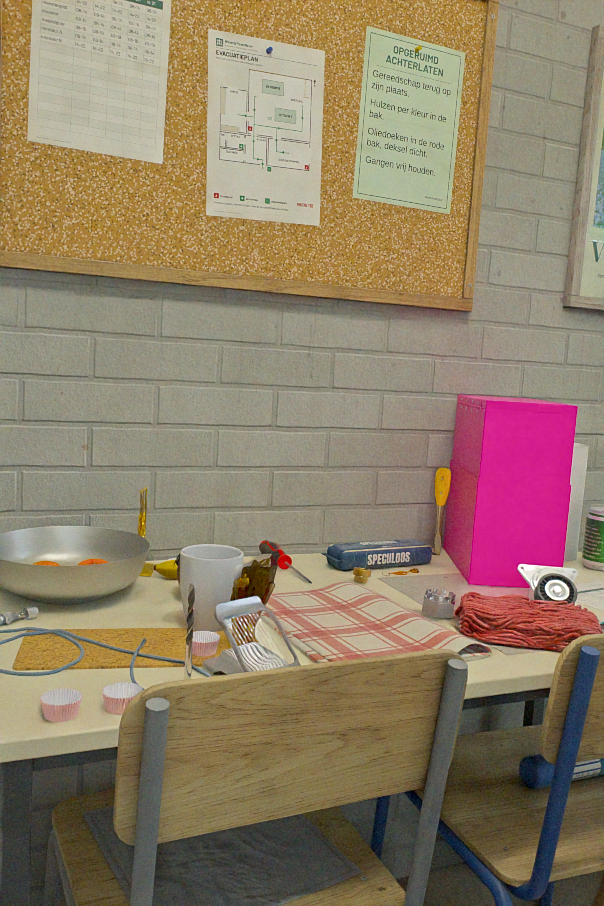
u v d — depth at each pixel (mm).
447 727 864
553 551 1339
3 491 1281
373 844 1361
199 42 1291
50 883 1125
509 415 1319
